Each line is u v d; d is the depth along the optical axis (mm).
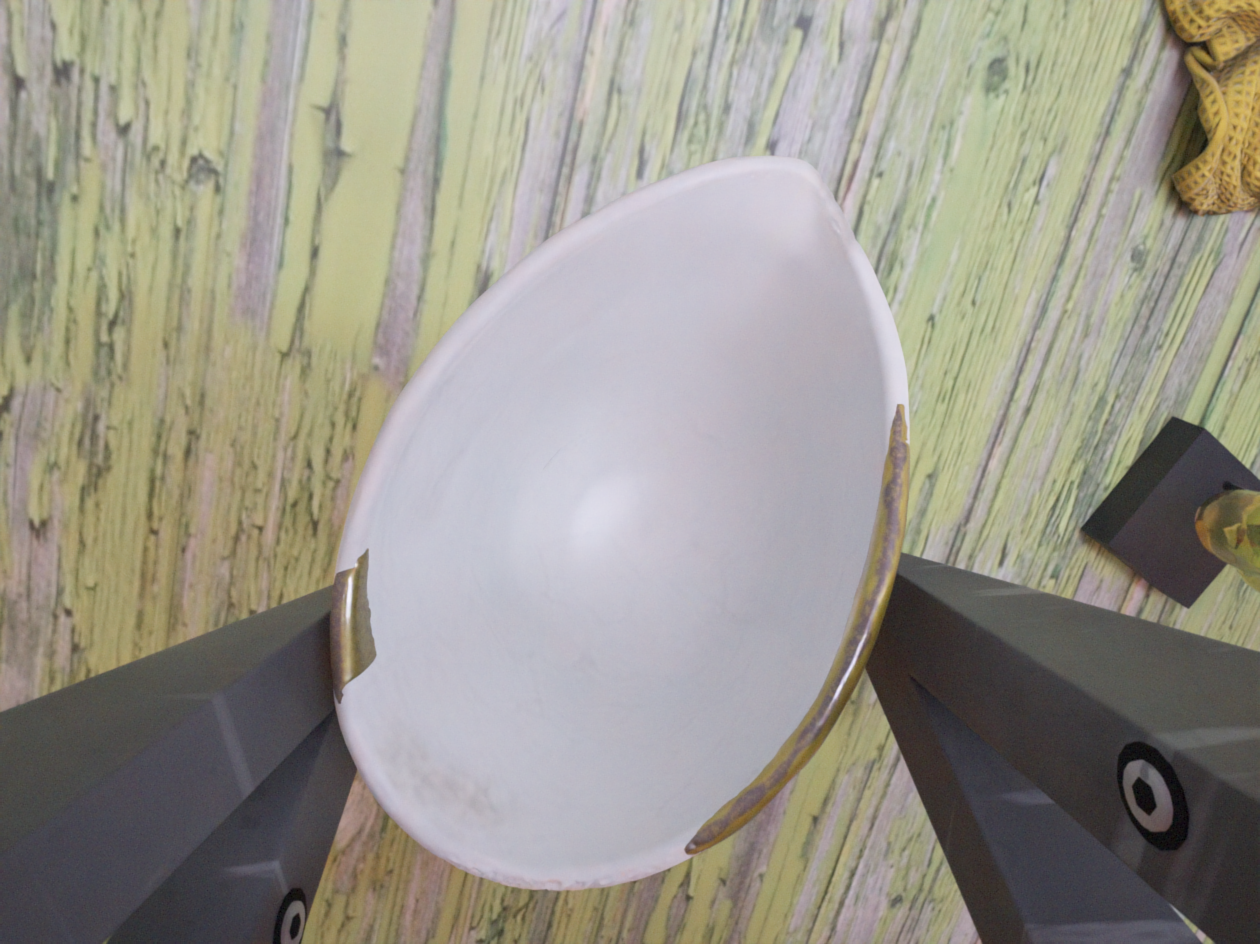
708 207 92
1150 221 281
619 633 114
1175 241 285
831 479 97
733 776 83
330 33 216
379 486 82
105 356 228
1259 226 290
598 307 97
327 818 86
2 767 55
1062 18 254
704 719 96
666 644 112
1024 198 269
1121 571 325
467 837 81
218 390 236
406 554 90
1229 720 53
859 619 80
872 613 80
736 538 114
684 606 114
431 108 226
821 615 90
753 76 240
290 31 214
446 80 224
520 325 90
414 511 90
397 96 223
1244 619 346
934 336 277
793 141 248
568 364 102
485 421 96
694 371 112
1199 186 266
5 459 230
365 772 79
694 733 95
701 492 117
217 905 73
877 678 97
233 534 250
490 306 84
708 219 93
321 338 238
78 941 52
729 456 115
